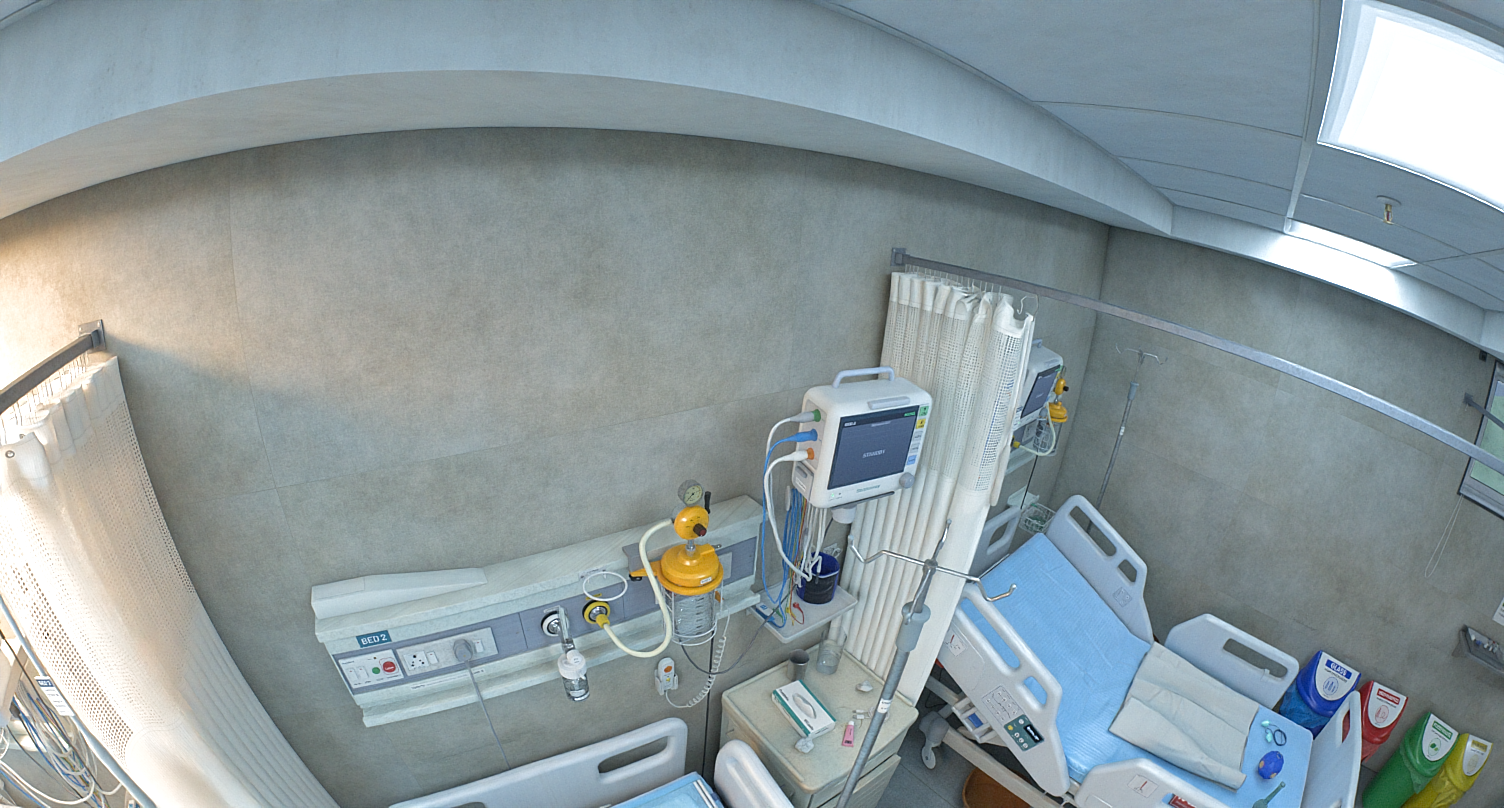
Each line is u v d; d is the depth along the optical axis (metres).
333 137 0.663
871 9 0.592
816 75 0.630
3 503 0.185
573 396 1.078
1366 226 0.723
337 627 0.796
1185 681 1.444
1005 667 1.479
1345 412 1.478
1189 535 2.315
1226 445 2.112
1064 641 1.744
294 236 0.675
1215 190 1.231
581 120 0.816
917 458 1.147
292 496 0.776
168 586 0.545
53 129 0.152
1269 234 1.537
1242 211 1.413
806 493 1.093
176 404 0.595
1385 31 0.132
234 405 0.673
